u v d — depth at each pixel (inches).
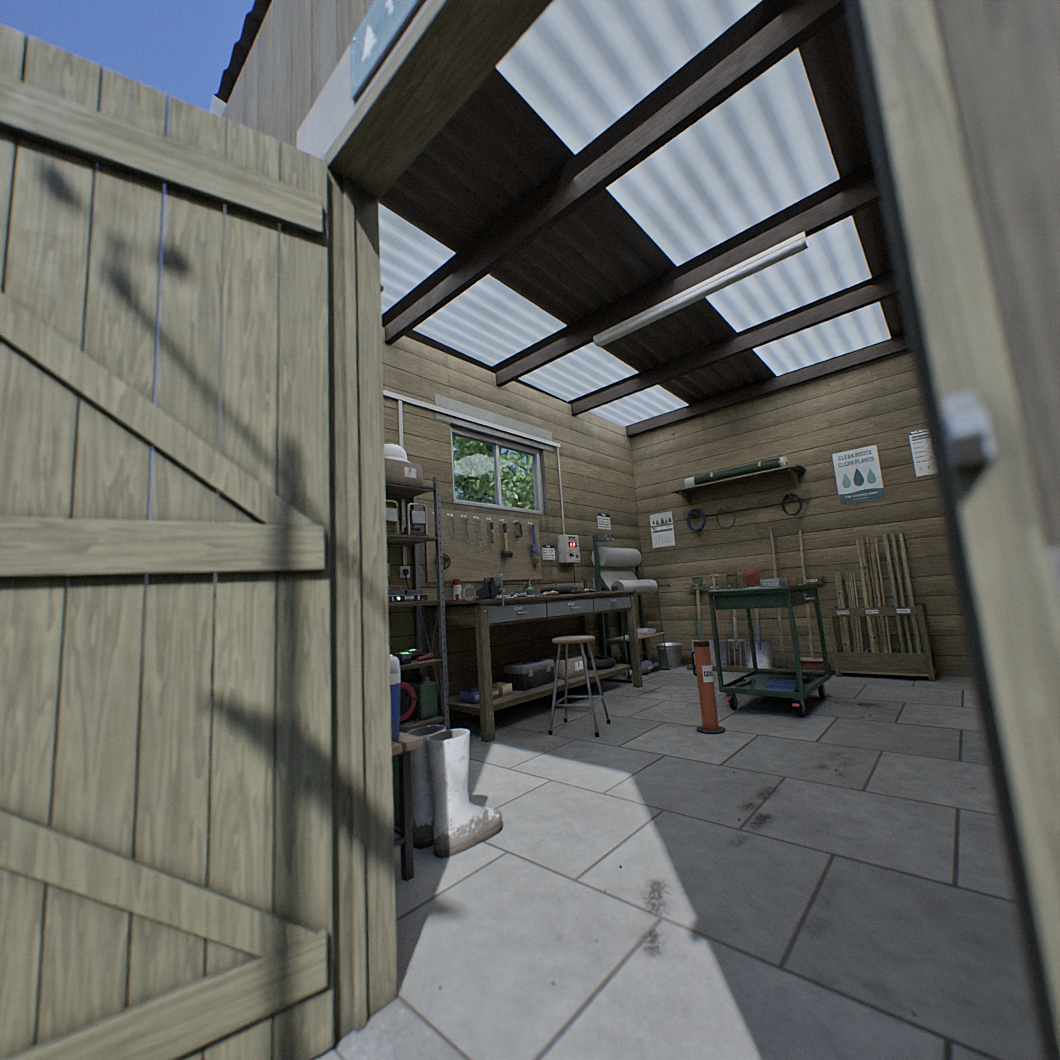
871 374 180.46
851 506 182.27
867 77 19.20
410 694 122.75
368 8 45.93
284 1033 36.59
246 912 35.84
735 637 201.61
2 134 35.34
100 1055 30.61
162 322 39.13
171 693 35.90
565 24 76.47
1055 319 14.19
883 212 118.57
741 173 105.18
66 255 36.36
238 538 39.11
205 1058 33.92
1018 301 14.74
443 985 44.45
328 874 39.77
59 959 30.80
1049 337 14.25
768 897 53.81
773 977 42.88
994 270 15.16
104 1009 31.56
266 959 36.01
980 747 94.63
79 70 38.59
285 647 40.52
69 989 30.84
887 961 43.81
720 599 137.42
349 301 49.35
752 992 41.45
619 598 174.55
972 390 15.25
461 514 156.27
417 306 133.74
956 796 74.83
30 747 31.50
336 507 45.68
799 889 54.84
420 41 39.49
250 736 38.21
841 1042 36.46
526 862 64.23
